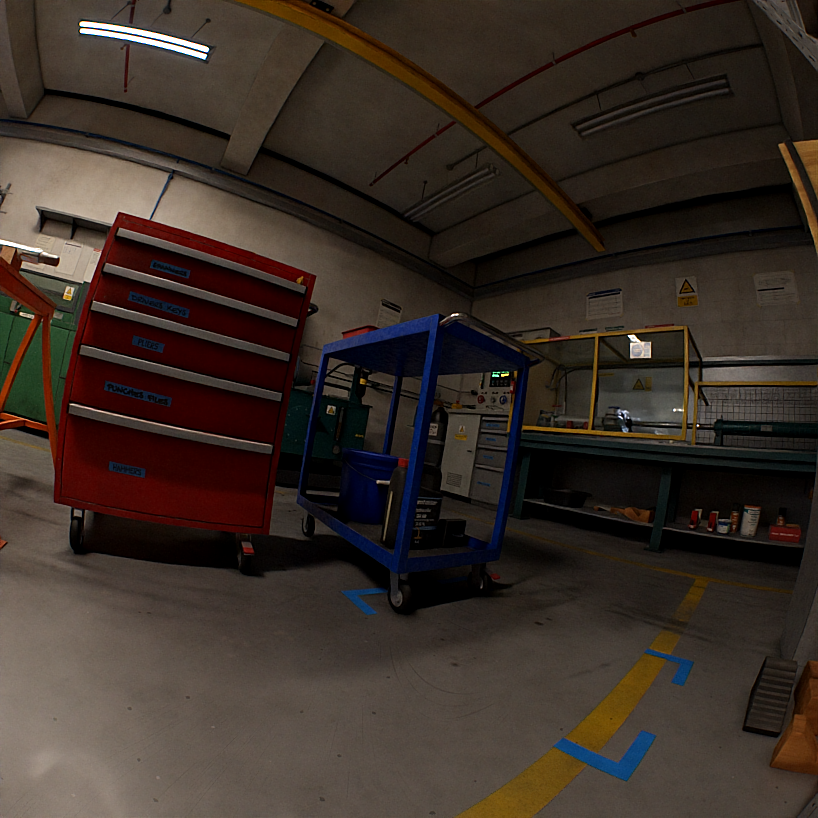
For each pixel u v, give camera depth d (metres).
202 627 0.624
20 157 1.456
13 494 0.738
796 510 1.504
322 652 0.673
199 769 0.256
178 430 0.849
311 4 1.194
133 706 0.312
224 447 0.958
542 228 3.250
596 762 0.347
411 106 2.380
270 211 3.197
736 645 0.625
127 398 0.786
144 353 0.813
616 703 0.512
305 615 0.828
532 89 1.959
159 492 0.836
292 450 2.739
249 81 2.092
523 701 0.560
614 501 2.845
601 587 1.297
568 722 0.475
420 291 4.342
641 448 2.067
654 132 1.920
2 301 1.330
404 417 4.219
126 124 2.139
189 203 2.697
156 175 2.452
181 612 0.648
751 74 0.925
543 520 2.980
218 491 0.943
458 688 0.607
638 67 1.419
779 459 1.291
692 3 0.721
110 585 0.613
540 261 4.032
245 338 0.992
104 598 0.551
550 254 3.923
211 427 0.935
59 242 1.954
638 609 1.034
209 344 0.928
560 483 3.339
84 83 1.543
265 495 1.030
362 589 1.082
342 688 0.557
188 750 0.282
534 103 2.091
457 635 0.855
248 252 0.983
